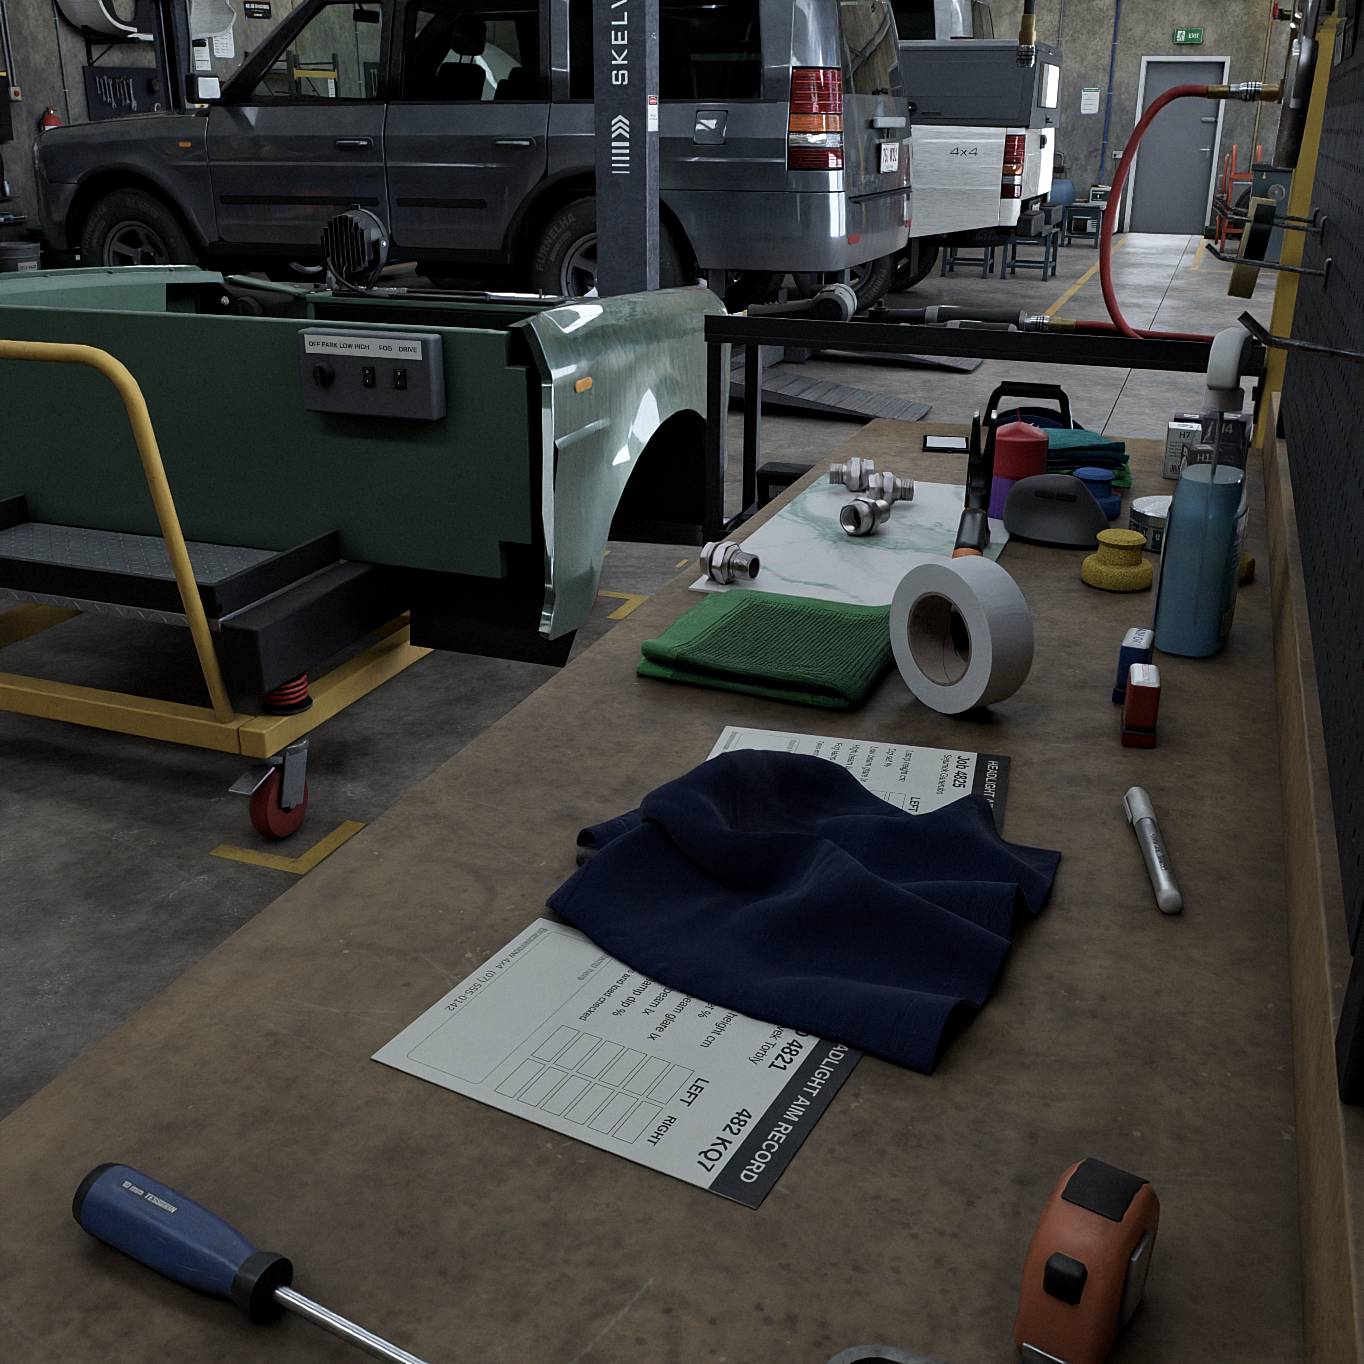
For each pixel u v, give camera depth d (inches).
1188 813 36.25
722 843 31.38
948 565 41.00
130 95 465.17
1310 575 37.43
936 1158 24.20
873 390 286.64
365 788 116.63
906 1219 22.84
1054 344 81.79
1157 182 687.22
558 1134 24.77
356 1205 23.11
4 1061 82.50
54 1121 24.97
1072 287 465.51
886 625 46.24
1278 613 47.44
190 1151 24.28
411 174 270.82
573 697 43.45
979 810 33.93
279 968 29.58
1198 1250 22.16
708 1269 21.84
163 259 301.19
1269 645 47.85
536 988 28.87
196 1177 23.68
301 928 31.05
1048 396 84.03
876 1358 19.08
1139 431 250.43
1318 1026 23.93
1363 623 25.58
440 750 123.65
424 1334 20.62
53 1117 25.07
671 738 40.61
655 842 32.55
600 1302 21.22
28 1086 80.38
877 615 47.68
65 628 152.96
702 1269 21.84
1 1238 22.30
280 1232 22.52
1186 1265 21.86
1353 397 32.68
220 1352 20.27
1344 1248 18.35
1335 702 28.23
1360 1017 20.13
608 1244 22.33
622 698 43.38
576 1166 24.01
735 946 30.13
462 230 271.51
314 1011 28.16
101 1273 21.65
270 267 341.57
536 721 41.72
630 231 227.08
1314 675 36.79
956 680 41.46
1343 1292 17.93
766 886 31.64
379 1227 22.64
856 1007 27.31
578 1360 20.20
